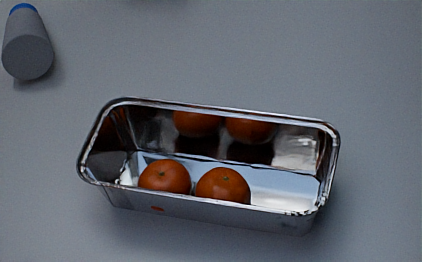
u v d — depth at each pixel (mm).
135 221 730
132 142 782
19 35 828
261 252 692
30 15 880
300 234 690
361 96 801
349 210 710
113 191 706
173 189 711
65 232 731
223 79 840
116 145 762
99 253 711
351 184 729
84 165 705
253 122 720
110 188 701
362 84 812
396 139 758
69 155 794
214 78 843
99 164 732
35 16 885
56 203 755
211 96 826
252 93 822
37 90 864
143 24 916
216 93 828
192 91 834
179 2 935
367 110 787
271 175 747
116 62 878
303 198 725
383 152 749
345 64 834
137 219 732
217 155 762
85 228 731
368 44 850
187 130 751
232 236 707
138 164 775
